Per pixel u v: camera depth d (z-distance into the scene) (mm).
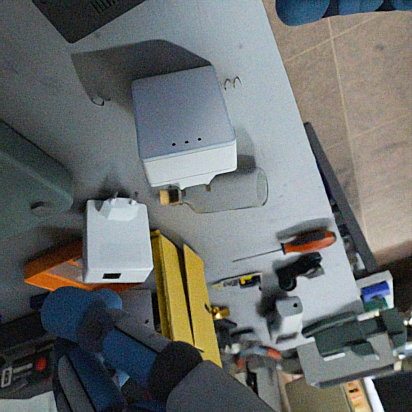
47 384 535
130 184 356
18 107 262
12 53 229
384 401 2931
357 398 3083
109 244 343
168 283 400
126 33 232
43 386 540
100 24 212
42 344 558
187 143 224
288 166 380
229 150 228
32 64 238
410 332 3395
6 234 334
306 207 457
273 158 365
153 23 230
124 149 316
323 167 1476
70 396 118
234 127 319
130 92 269
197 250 498
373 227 2651
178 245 476
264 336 990
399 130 1782
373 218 2529
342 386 2055
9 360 401
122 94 269
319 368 1576
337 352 946
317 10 133
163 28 234
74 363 125
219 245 498
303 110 1549
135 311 547
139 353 113
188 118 236
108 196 365
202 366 109
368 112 1635
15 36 221
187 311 425
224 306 717
